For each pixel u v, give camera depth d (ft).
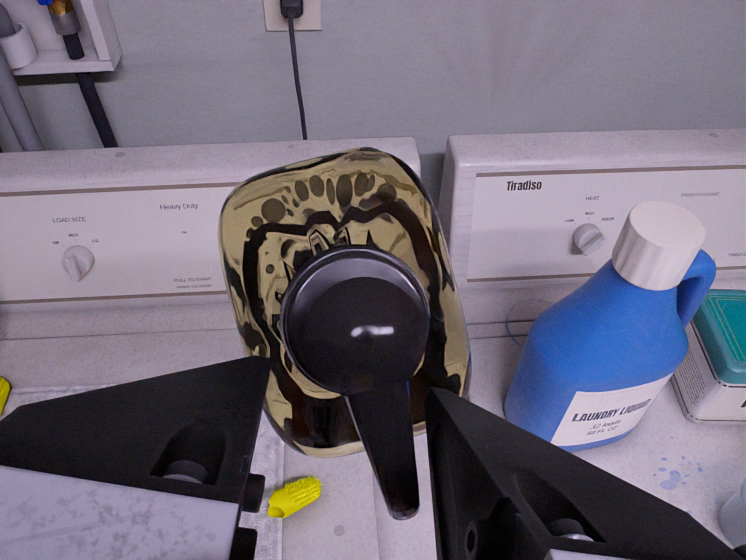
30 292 2.366
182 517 0.192
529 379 1.821
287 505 1.719
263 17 2.356
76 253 2.226
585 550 0.229
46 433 0.232
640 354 1.628
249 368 0.380
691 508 1.871
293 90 2.605
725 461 1.981
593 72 2.639
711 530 1.822
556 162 2.240
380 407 0.325
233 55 2.465
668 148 2.285
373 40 2.461
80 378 2.103
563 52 2.558
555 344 1.692
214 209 2.238
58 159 2.207
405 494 0.334
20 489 0.186
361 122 2.751
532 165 2.238
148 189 2.178
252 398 0.325
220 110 2.652
